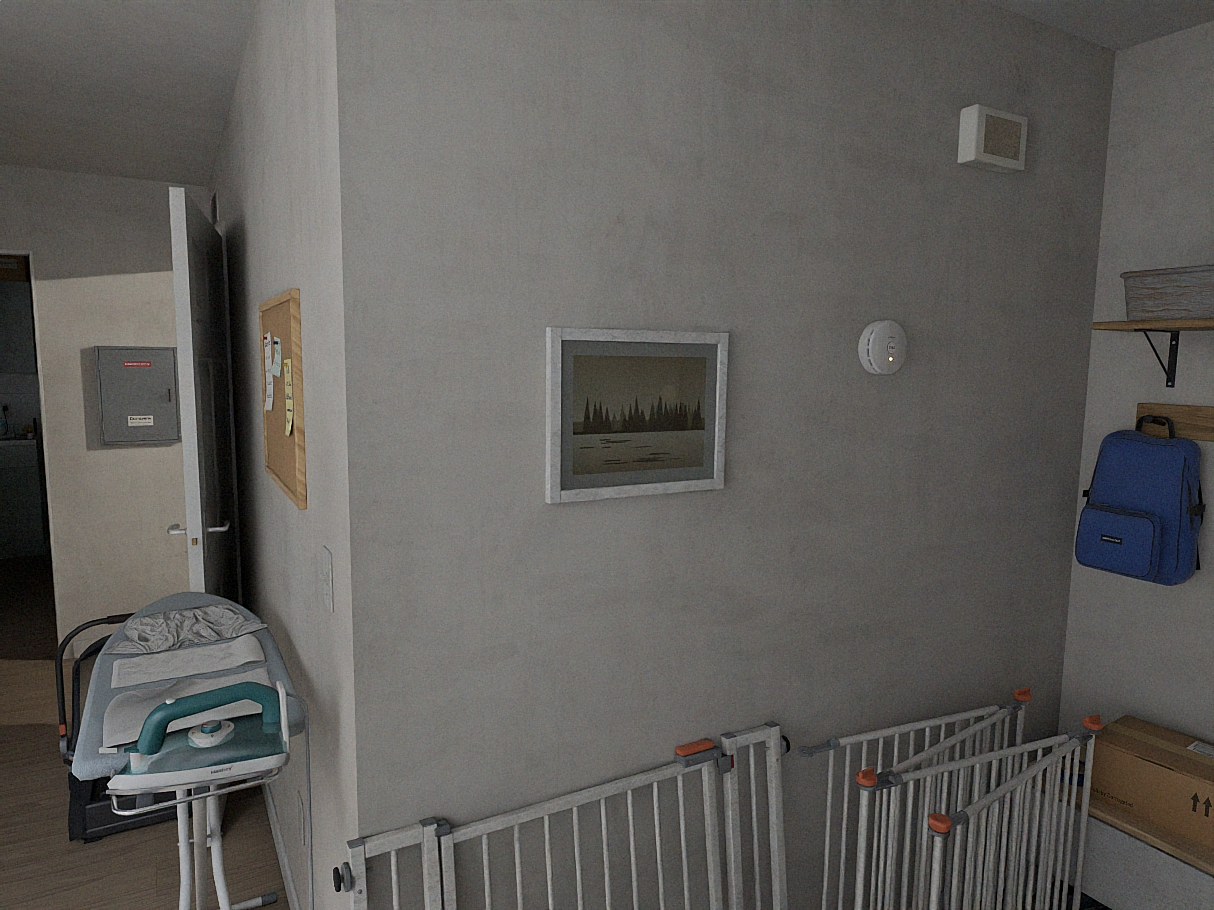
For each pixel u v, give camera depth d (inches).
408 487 51.72
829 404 70.11
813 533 70.87
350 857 51.36
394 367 50.40
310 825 56.61
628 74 56.49
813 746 70.43
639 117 57.33
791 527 69.43
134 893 89.56
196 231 97.07
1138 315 77.87
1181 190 81.12
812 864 75.69
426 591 53.13
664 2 57.32
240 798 109.04
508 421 54.77
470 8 50.32
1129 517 79.27
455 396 52.65
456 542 53.82
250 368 101.25
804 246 66.61
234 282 115.94
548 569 57.65
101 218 152.88
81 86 101.79
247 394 106.60
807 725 73.22
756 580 68.04
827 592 72.61
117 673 66.82
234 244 112.86
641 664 62.84
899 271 72.74
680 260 60.48
